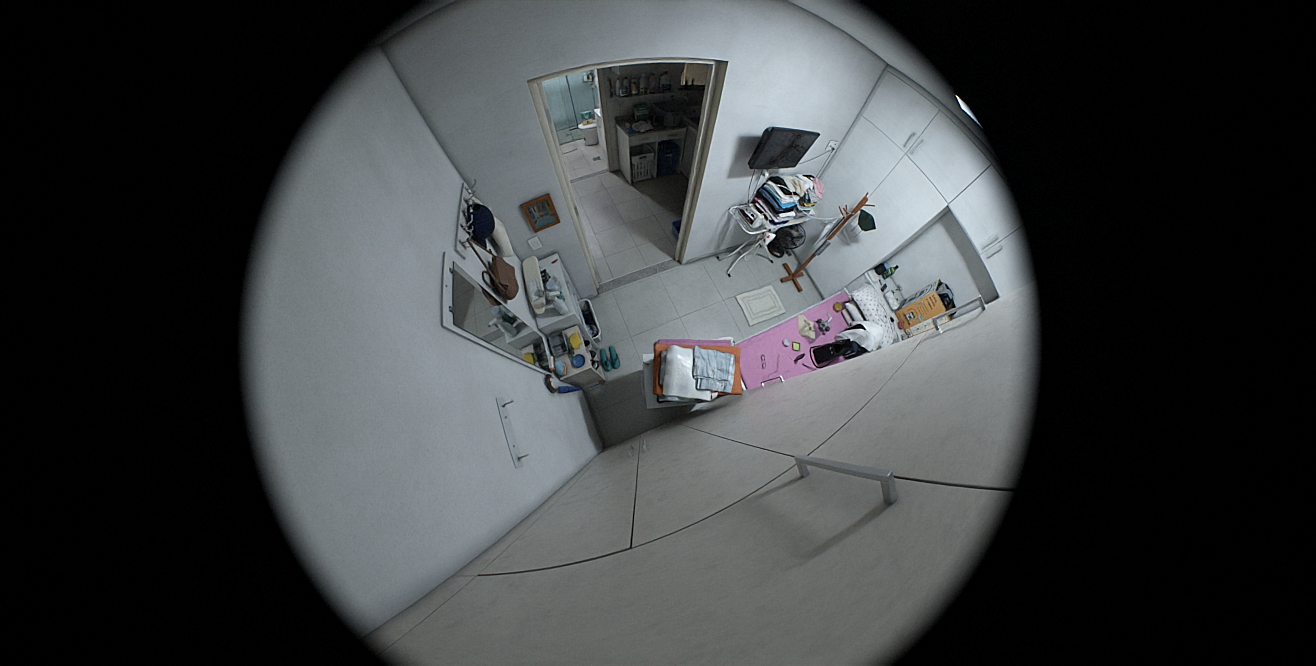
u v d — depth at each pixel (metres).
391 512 0.206
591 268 2.258
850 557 0.098
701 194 1.721
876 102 0.758
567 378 1.672
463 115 0.580
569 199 1.414
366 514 0.159
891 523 0.096
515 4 0.249
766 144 1.114
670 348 1.315
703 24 0.483
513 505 0.559
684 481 0.484
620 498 0.532
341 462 0.157
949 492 0.067
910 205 1.016
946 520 0.053
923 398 0.196
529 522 0.522
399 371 0.353
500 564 0.289
